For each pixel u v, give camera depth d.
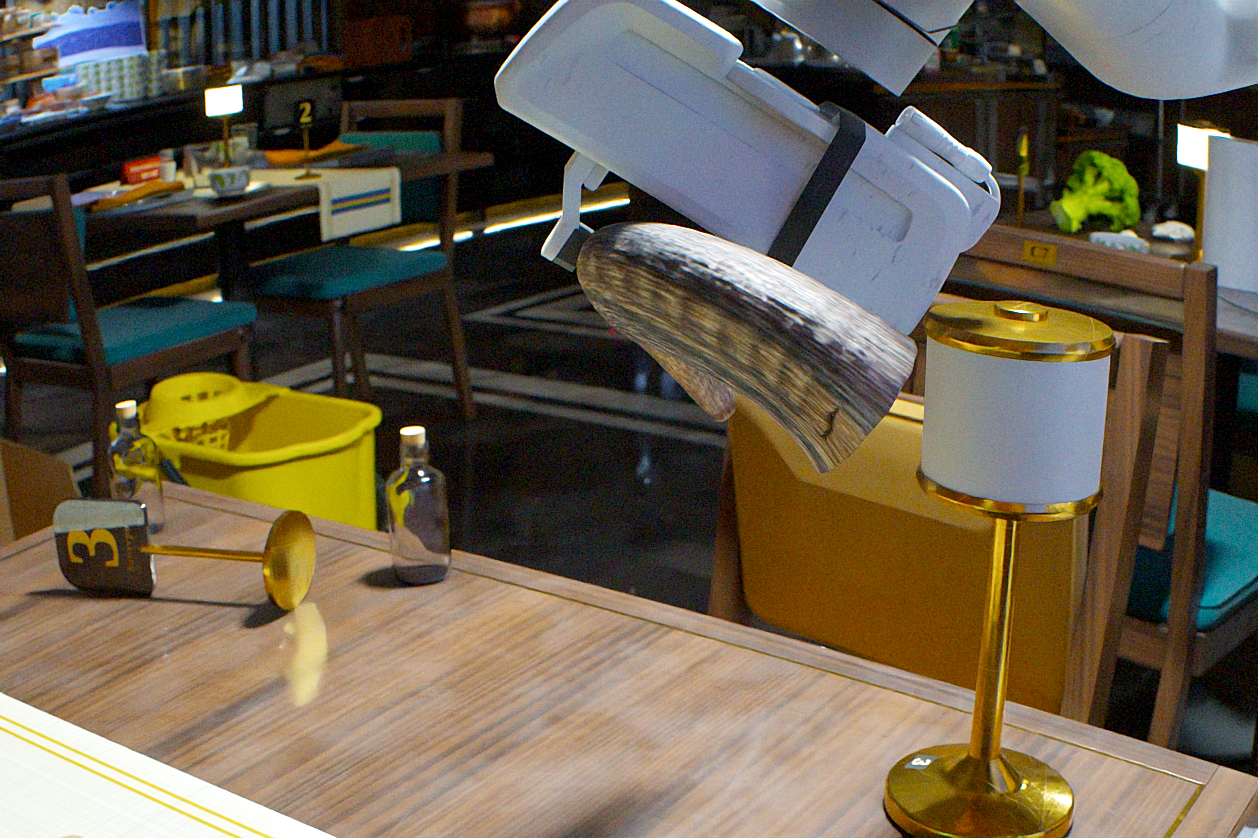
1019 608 1.207
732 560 1.422
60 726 0.823
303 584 0.963
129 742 0.806
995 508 0.612
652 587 2.910
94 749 0.798
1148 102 7.527
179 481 2.410
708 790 0.751
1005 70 4.984
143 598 0.983
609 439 3.745
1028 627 1.212
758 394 0.508
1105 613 1.167
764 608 1.430
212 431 2.658
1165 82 0.501
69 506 0.965
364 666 0.880
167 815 0.736
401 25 6.145
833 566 1.328
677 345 0.518
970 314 0.606
